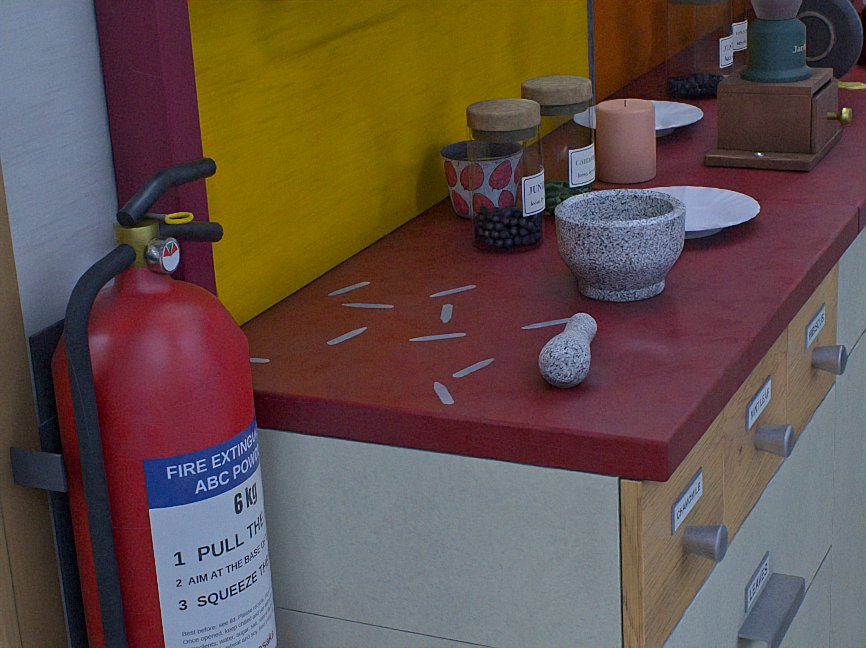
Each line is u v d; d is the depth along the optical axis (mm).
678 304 1578
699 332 1506
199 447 1294
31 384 1335
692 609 1470
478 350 1493
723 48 2358
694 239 1765
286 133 1627
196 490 1302
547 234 1810
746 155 2019
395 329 1556
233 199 1553
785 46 2008
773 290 1601
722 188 1942
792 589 1694
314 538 1456
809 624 1913
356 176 1763
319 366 1477
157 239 1294
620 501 1326
